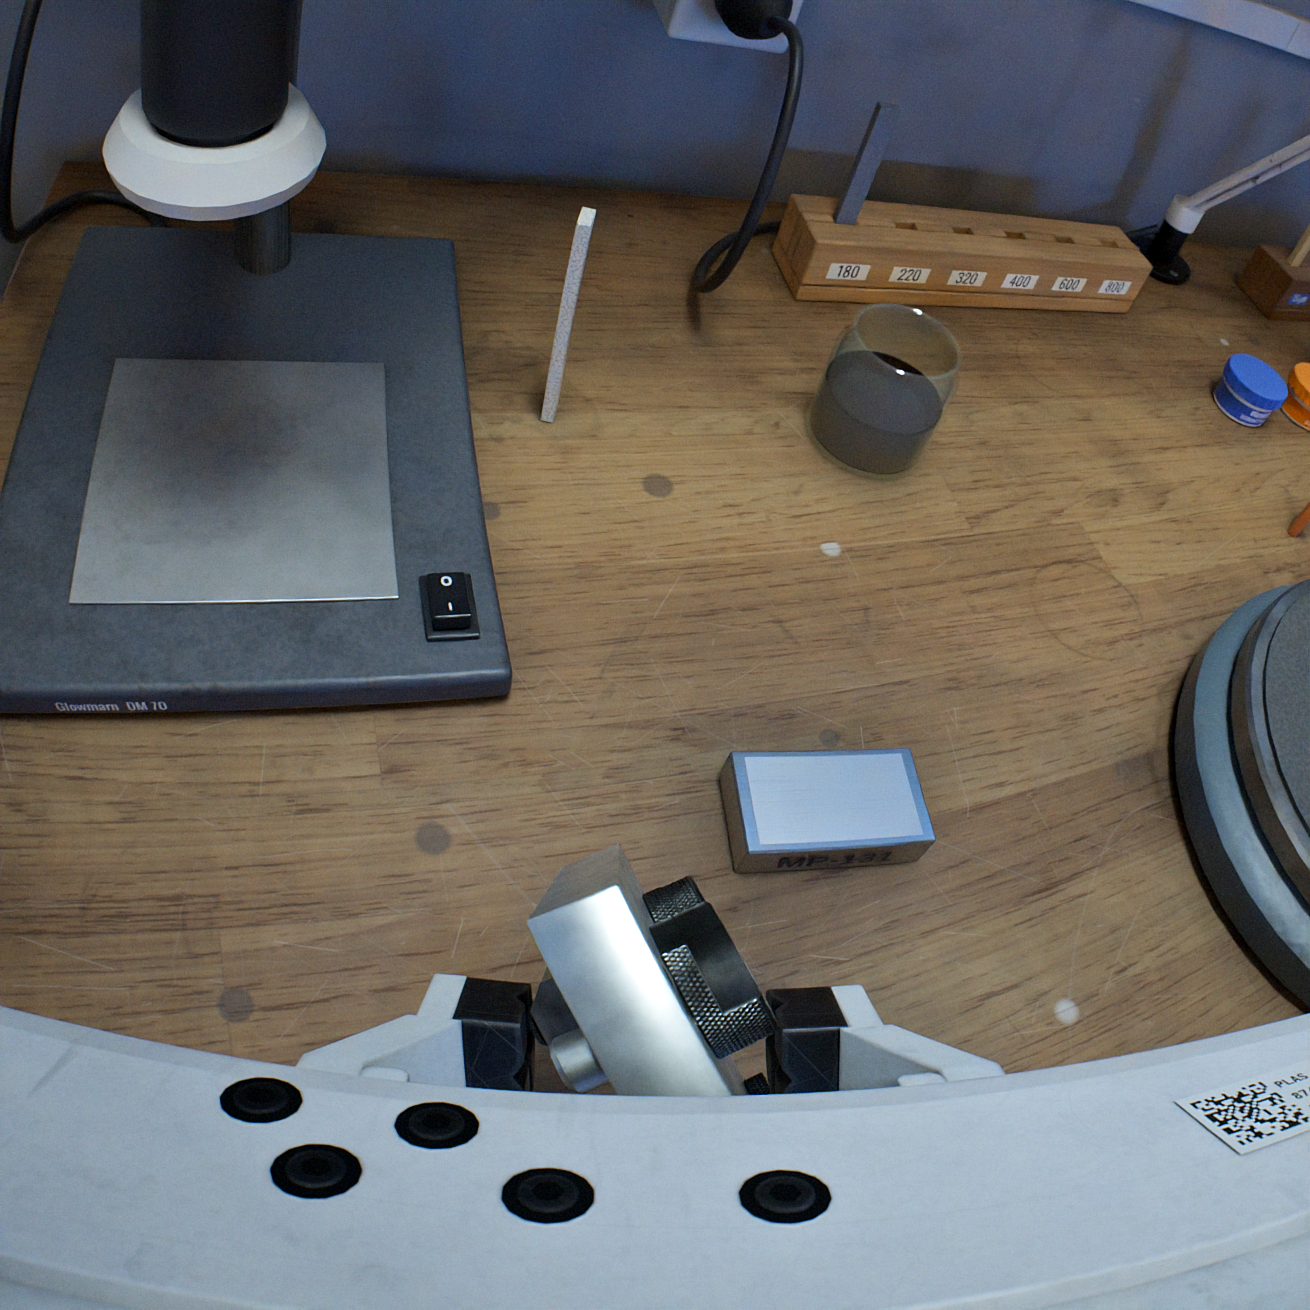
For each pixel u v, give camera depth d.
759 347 0.545
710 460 0.465
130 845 0.221
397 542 0.336
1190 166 0.850
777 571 0.428
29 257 0.365
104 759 0.236
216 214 0.230
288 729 0.278
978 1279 0.057
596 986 0.099
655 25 0.568
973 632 0.443
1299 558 0.578
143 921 0.206
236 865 0.235
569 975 0.099
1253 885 0.348
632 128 0.607
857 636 0.417
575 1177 0.065
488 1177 0.062
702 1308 0.051
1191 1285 0.057
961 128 0.720
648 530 0.417
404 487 0.356
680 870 0.303
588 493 0.419
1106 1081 0.090
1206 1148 0.076
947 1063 0.107
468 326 0.467
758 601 0.411
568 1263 0.054
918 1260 0.059
